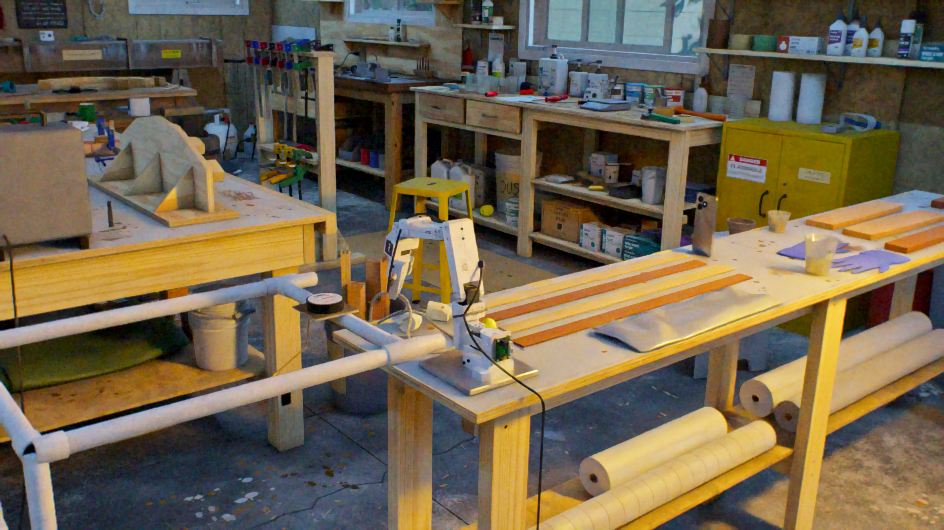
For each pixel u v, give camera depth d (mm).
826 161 3770
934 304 3504
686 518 2547
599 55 5253
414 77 6424
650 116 4283
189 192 2635
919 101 3855
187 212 2588
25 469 991
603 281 2083
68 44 6938
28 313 2232
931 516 2583
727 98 4587
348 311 1426
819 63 4185
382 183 7171
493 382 1485
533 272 4852
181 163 2687
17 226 2150
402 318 1731
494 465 1541
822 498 2667
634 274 2143
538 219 5428
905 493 2704
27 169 2134
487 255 5163
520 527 1627
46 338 1351
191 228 2483
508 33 5833
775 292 2028
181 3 7913
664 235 4317
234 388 1144
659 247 4394
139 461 2795
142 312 1437
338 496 2621
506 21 5837
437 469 2785
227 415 3116
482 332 1506
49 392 2667
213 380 2777
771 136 3956
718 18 4575
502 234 5657
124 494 2607
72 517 2487
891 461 2896
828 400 2319
